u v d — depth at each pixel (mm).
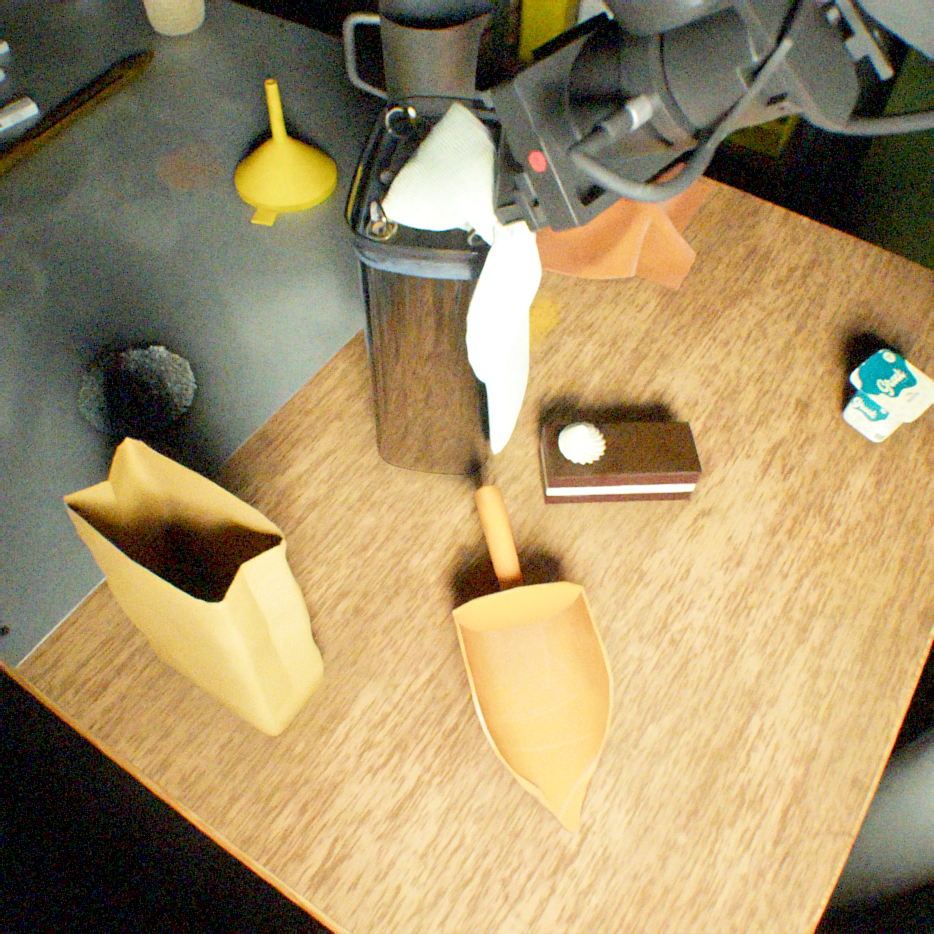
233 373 782
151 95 1035
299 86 1046
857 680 620
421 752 588
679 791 575
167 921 1267
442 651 630
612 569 670
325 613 647
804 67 317
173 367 776
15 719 1441
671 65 337
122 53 1093
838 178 2308
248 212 910
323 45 1101
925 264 1971
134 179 941
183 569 613
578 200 393
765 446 740
